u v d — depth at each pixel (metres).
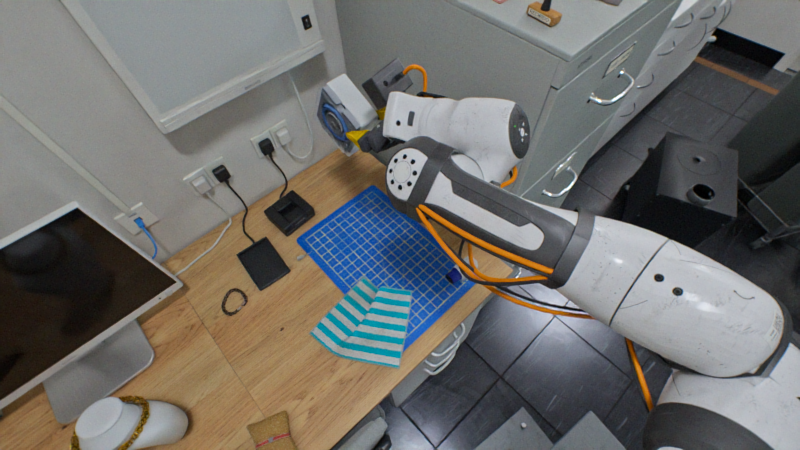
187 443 0.785
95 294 0.727
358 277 0.980
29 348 0.701
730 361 0.301
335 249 1.027
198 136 0.871
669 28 1.443
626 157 2.179
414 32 0.743
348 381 0.845
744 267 1.788
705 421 0.306
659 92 2.298
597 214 1.972
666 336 0.325
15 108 0.604
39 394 0.844
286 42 0.802
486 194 0.387
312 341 0.896
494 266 0.990
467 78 0.712
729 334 0.297
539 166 0.797
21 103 0.615
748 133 1.737
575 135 0.846
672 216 1.559
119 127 0.740
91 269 0.687
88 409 0.616
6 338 0.657
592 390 1.515
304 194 1.133
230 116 0.896
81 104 0.672
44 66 0.605
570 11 0.592
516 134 0.458
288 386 0.842
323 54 0.968
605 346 1.607
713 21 2.026
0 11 0.534
